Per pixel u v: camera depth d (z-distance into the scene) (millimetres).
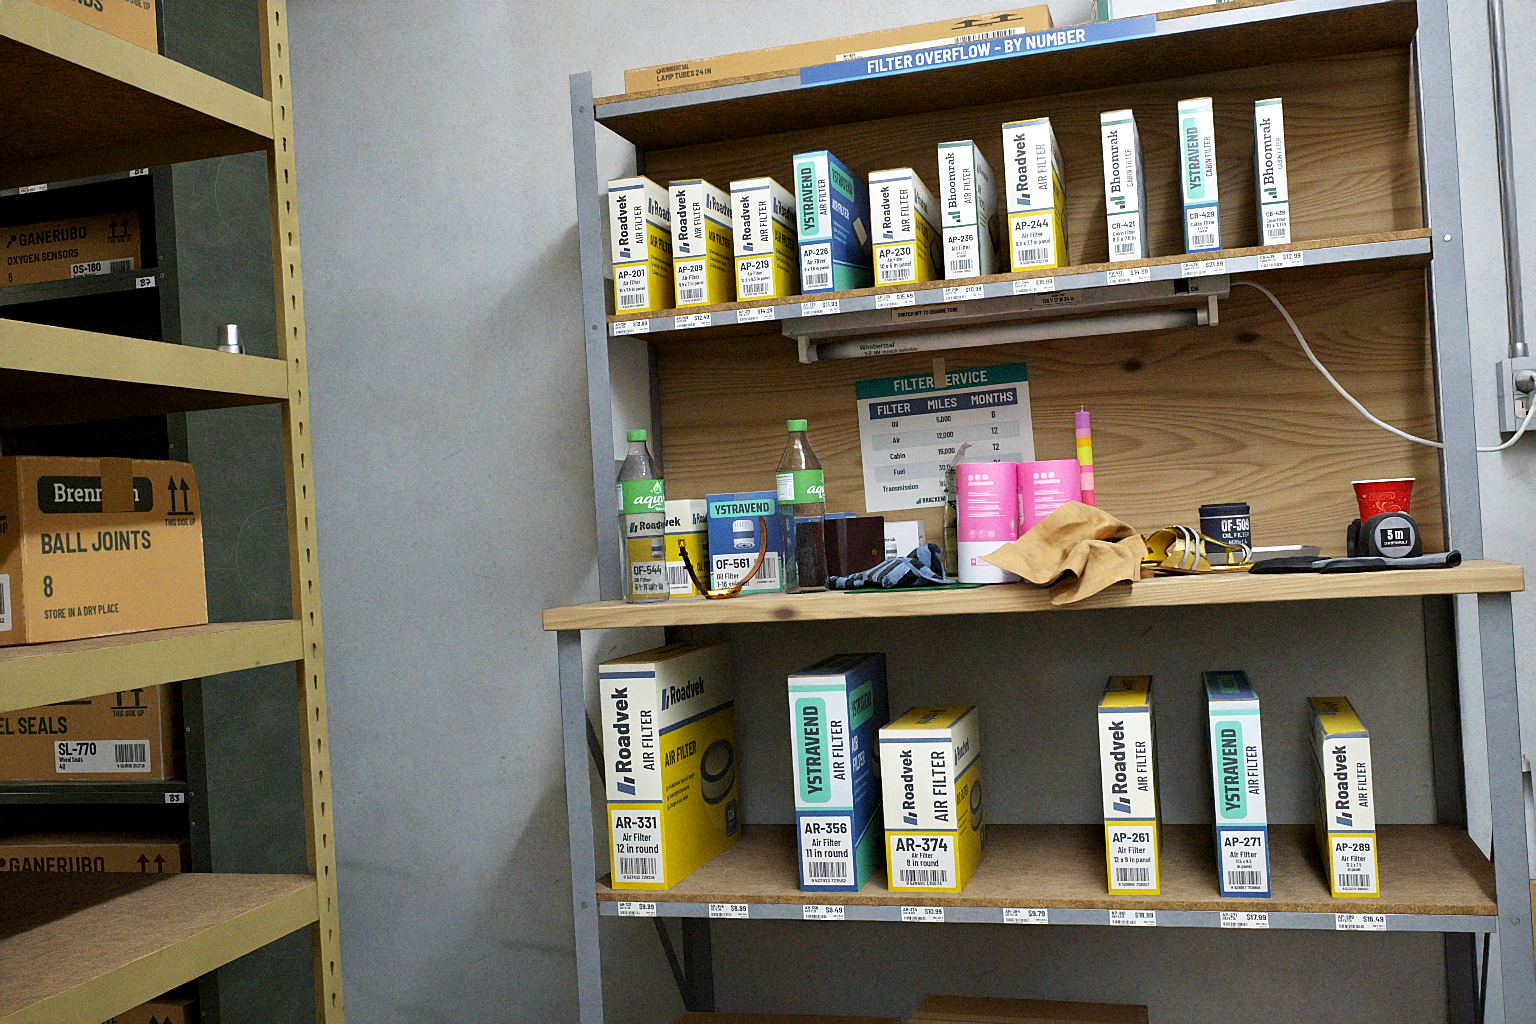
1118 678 2144
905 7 2369
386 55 2638
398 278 2635
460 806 2609
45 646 1498
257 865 2467
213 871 2359
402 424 2635
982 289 2040
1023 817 2326
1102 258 2277
